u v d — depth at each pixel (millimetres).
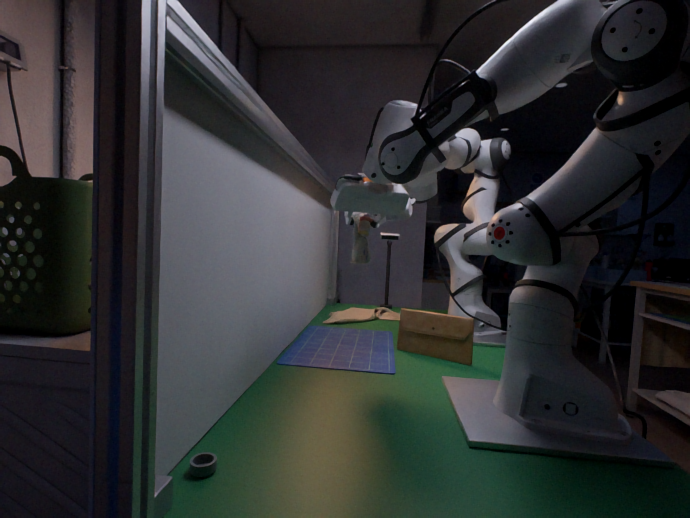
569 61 613
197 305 572
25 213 762
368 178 935
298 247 1224
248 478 514
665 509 491
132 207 359
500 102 664
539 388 685
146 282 388
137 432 377
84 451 741
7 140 1145
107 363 370
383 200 982
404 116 825
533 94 663
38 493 759
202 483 499
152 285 389
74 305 807
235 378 741
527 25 633
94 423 375
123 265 363
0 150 745
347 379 897
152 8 374
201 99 551
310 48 3068
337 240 1926
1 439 764
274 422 672
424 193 1186
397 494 495
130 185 359
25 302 792
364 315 1632
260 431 639
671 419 2560
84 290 821
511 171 6100
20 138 1112
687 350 2579
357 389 839
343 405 755
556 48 602
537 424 665
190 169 531
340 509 463
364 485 510
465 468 560
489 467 566
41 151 1257
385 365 1004
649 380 3333
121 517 376
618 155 582
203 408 610
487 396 803
